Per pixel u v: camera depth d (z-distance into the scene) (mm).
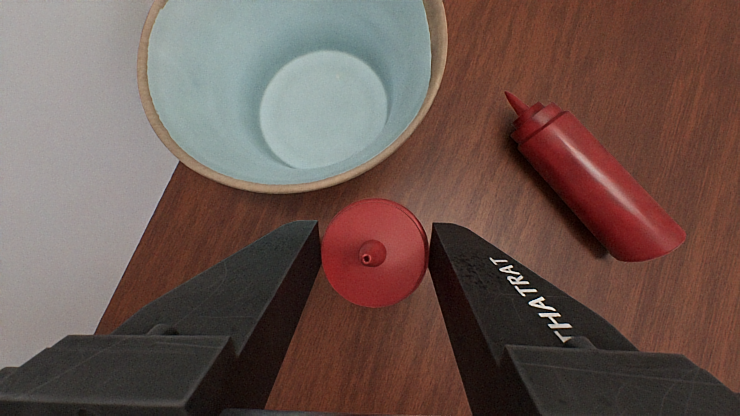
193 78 215
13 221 195
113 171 247
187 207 302
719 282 255
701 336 249
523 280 77
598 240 253
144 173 276
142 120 255
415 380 261
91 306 275
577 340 50
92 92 211
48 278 229
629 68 290
